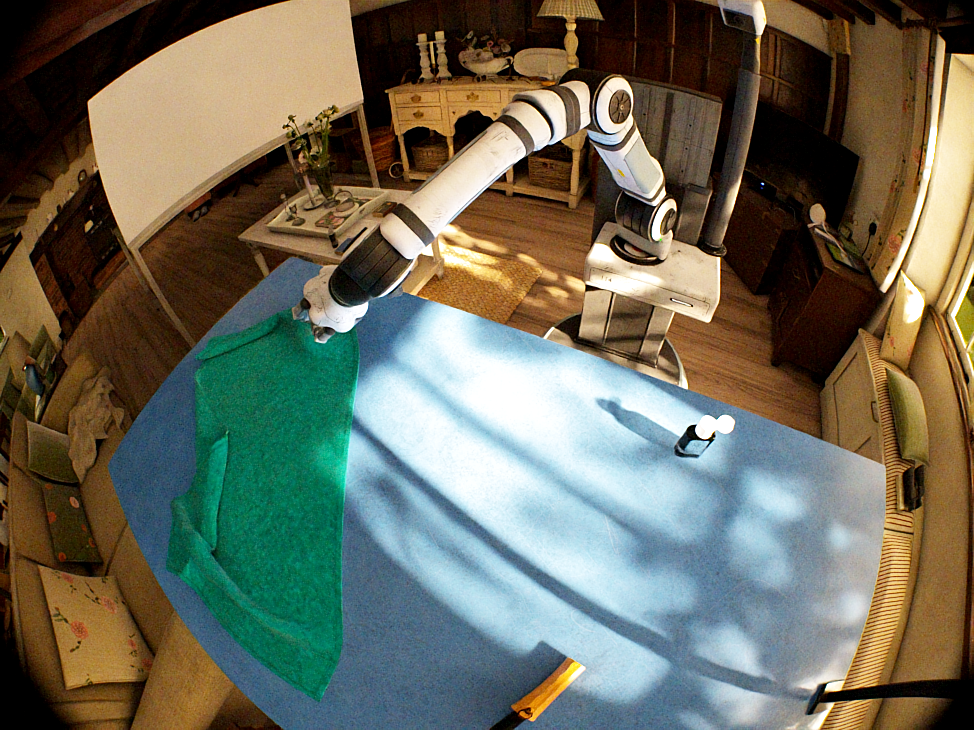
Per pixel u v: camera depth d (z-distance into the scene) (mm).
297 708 233
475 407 541
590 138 552
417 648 320
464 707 267
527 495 449
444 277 2004
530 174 2528
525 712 241
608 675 285
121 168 846
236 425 522
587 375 569
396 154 3464
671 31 1604
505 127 395
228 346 629
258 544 391
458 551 403
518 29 2059
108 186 810
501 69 2216
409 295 717
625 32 1775
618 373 568
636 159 570
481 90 2100
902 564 352
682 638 301
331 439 507
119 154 790
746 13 333
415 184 2942
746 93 515
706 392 1437
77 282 2620
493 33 2009
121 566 509
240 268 2329
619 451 480
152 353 1792
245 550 382
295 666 279
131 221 1045
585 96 423
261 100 1468
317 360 608
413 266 1868
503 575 381
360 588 368
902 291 738
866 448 803
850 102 981
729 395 1415
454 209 408
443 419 530
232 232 2807
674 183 770
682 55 1714
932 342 653
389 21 2301
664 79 1917
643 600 344
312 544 400
